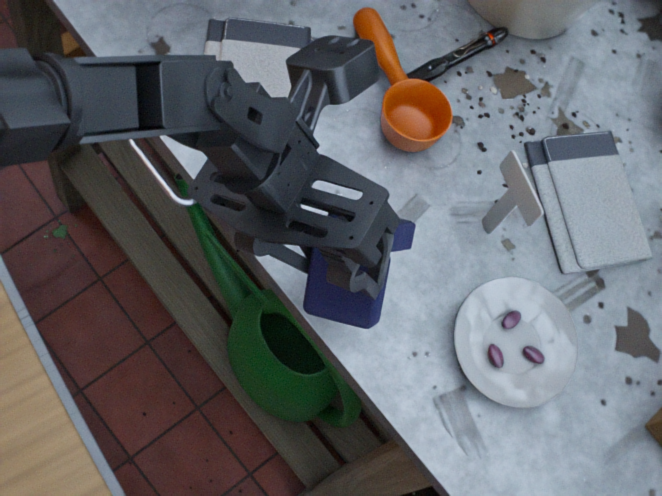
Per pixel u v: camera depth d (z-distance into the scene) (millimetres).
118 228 1387
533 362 693
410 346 685
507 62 802
